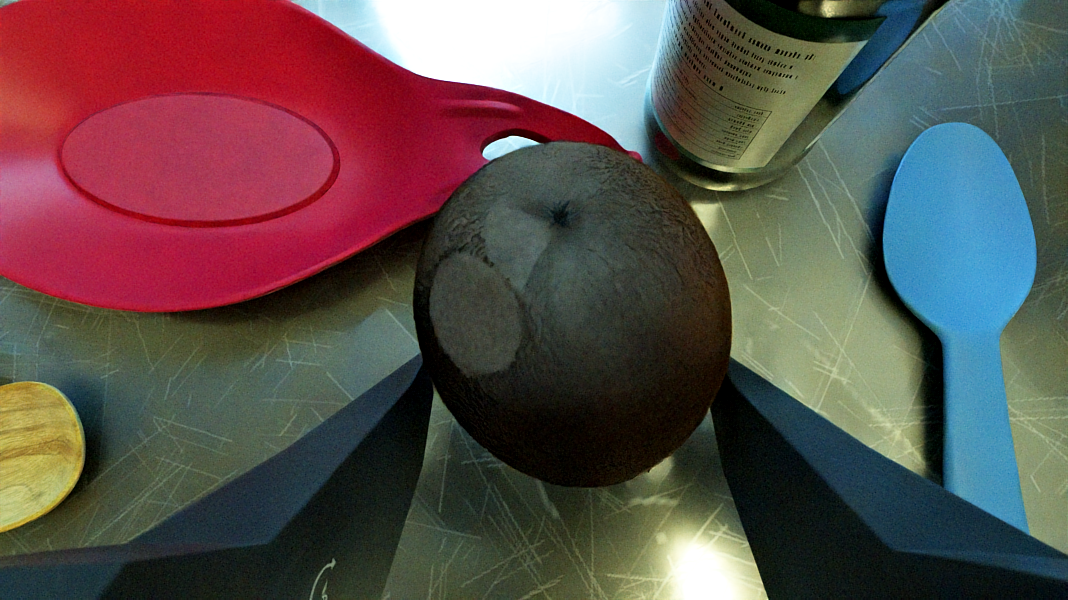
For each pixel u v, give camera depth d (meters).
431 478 0.178
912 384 0.169
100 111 0.195
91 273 0.179
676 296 0.088
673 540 0.170
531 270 0.088
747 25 0.103
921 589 0.064
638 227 0.089
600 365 0.086
